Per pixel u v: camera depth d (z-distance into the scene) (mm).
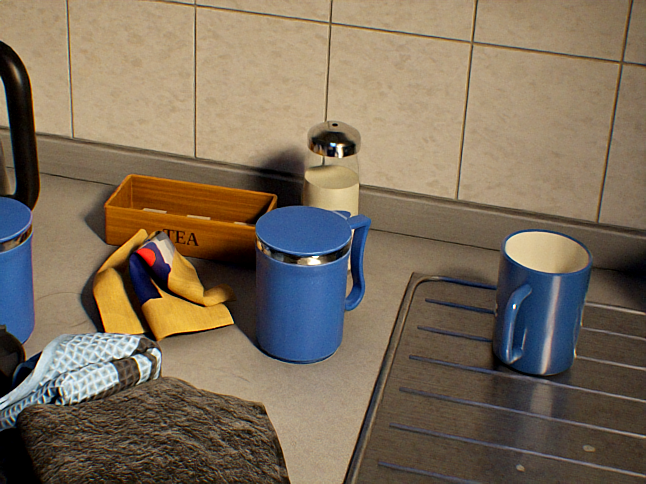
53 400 795
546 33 1096
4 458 774
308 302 955
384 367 976
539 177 1153
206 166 1235
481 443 893
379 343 1019
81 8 1208
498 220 1174
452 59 1129
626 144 1118
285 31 1161
